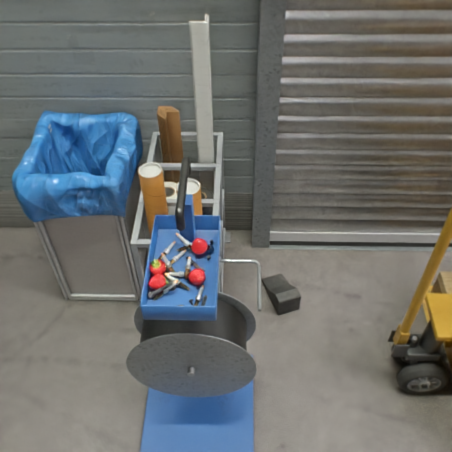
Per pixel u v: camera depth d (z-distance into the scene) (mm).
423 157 2064
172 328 1512
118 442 1868
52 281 2363
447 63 1765
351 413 1925
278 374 2035
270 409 1941
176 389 1709
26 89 2009
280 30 1683
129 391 1999
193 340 1477
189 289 1326
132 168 1964
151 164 1663
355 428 1887
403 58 1763
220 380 1652
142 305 1234
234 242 2502
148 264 1327
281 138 2019
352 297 2274
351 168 2119
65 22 1808
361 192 2214
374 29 1686
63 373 2055
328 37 1714
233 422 1898
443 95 1857
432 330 1746
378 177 2148
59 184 1761
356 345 2115
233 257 2439
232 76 1939
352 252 2446
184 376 1640
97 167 2112
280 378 2024
